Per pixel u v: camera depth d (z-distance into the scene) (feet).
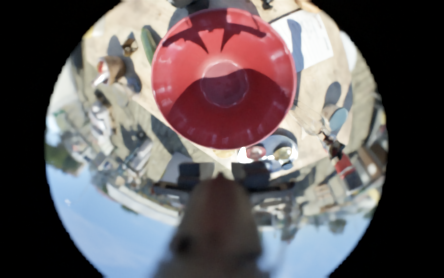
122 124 5.523
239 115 0.882
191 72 0.670
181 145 5.742
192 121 0.853
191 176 0.336
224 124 0.916
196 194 0.185
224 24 0.242
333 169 4.305
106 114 3.967
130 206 15.718
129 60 0.616
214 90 0.857
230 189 0.185
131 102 3.866
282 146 1.176
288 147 1.108
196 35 0.322
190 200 0.175
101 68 0.379
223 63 0.647
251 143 0.674
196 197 0.172
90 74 2.112
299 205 14.264
